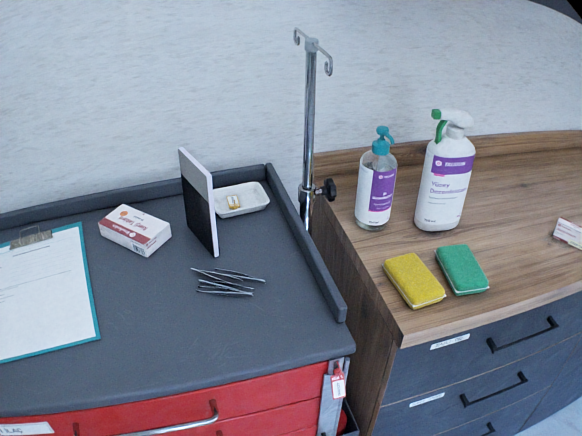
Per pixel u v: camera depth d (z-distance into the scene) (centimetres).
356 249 99.4
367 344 101.2
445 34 103.9
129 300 82.5
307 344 76.0
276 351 75.0
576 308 101.8
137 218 94.1
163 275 87.2
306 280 86.4
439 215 100.5
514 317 93.4
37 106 90.2
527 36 108.3
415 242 101.1
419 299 85.4
